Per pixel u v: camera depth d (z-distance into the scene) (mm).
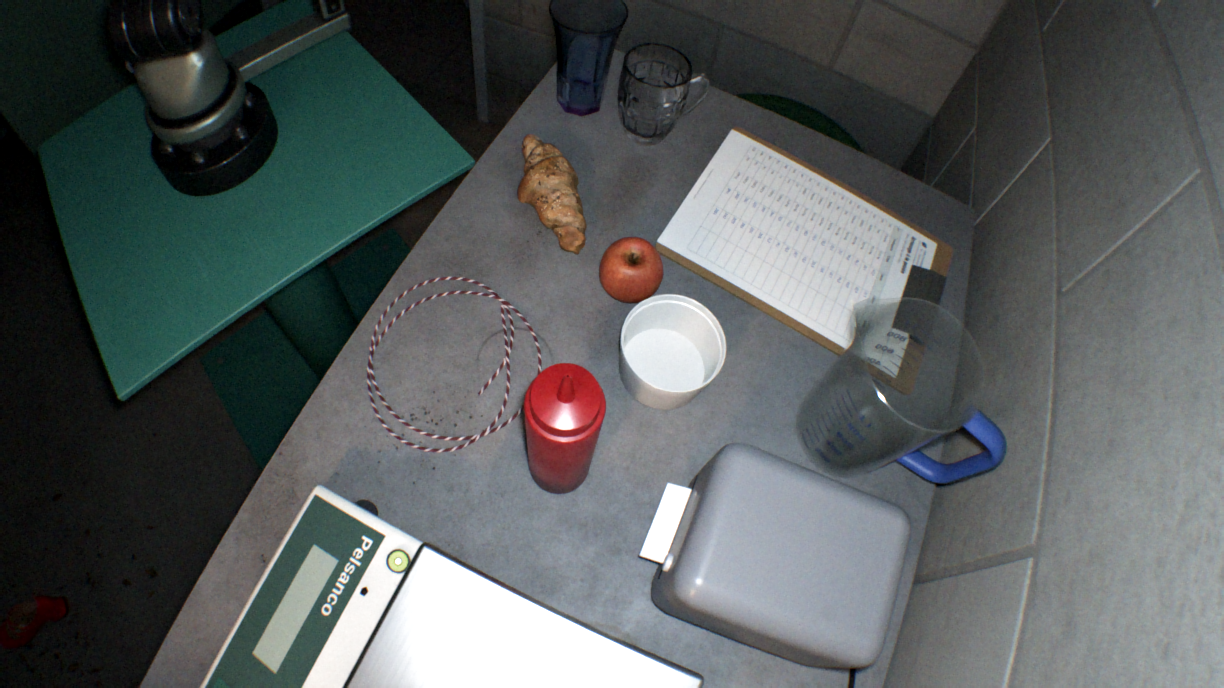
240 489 1315
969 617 444
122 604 1151
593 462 566
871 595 402
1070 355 461
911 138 1272
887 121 1269
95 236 675
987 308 663
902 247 709
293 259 683
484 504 539
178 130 637
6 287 1478
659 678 383
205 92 630
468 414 576
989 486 510
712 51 1340
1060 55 657
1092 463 378
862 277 682
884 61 1158
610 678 381
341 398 572
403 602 392
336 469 540
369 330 606
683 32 1330
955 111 1061
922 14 1035
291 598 430
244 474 1332
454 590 399
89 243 669
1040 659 336
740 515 424
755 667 490
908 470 584
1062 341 481
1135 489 321
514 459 561
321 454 545
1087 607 317
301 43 744
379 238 1642
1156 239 384
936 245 716
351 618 411
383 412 569
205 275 663
